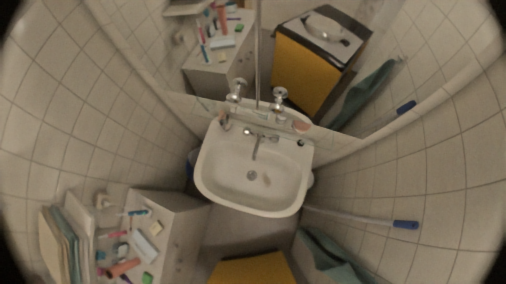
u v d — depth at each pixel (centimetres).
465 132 16.5
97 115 48.0
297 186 81.2
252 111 61.8
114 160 63.0
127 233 66.8
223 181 93.0
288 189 89.2
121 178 69.3
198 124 120.2
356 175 75.4
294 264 131.8
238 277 89.6
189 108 93.9
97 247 46.0
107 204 52.6
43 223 14.9
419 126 36.6
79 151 40.5
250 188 92.0
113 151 61.6
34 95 15.5
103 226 53.6
